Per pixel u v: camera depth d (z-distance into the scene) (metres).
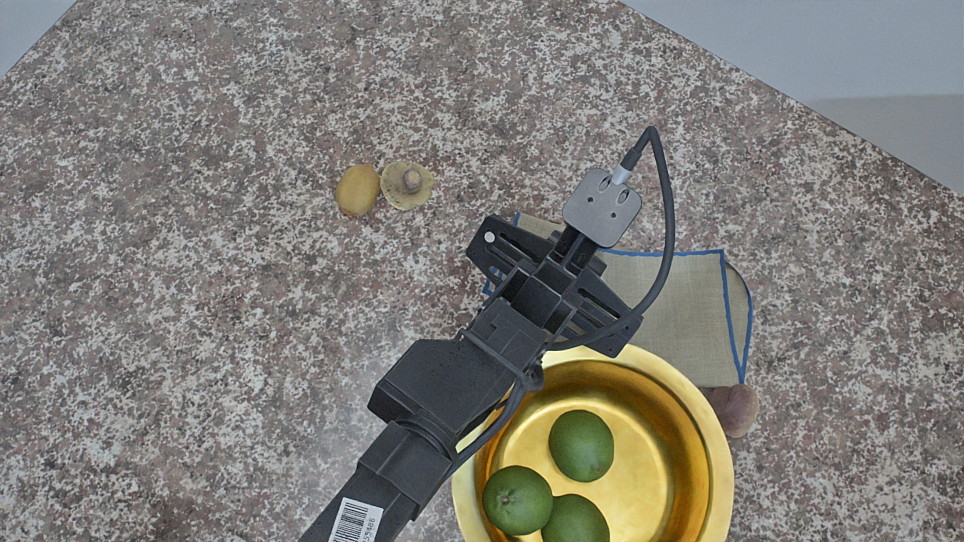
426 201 0.883
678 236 0.873
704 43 0.935
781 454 0.801
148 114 0.929
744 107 0.920
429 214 0.886
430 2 0.970
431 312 0.852
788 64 0.879
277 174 0.903
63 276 0.870
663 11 0.932
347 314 0.852
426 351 0.522
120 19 0.970
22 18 0.927
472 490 0.691
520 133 0.914
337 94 0.933
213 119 0.926
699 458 0.718
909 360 0.828
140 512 0.794
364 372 0.833
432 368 0.517
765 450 0.803
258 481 0.801
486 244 0.668
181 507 0.795
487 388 0.521
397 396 0.502
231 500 0.796
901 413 0.811
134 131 0.923
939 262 0.860
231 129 0.922
